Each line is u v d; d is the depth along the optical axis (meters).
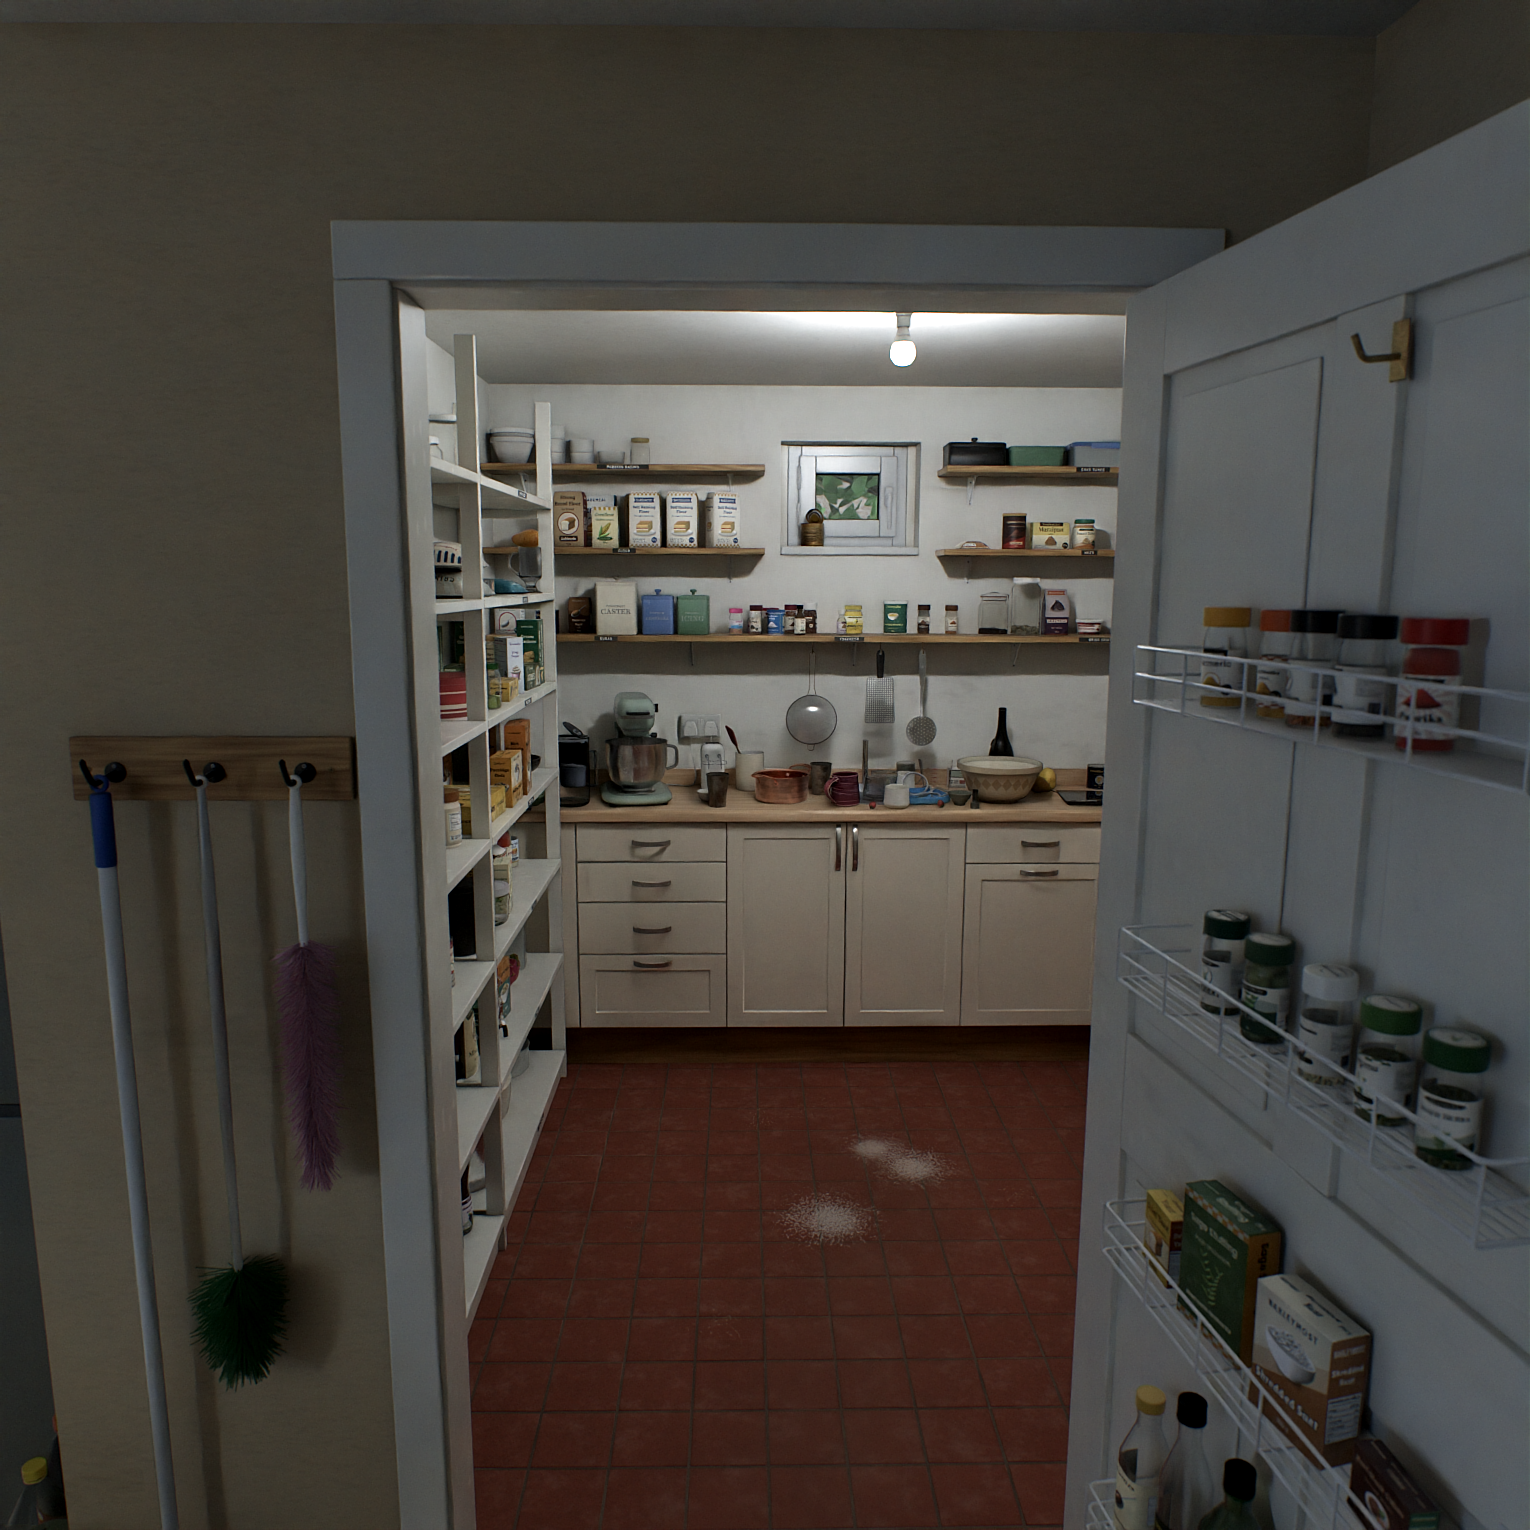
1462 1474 0.933
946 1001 3.974
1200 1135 1.331
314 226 1.442
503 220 1.446
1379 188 0.999
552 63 1.418
